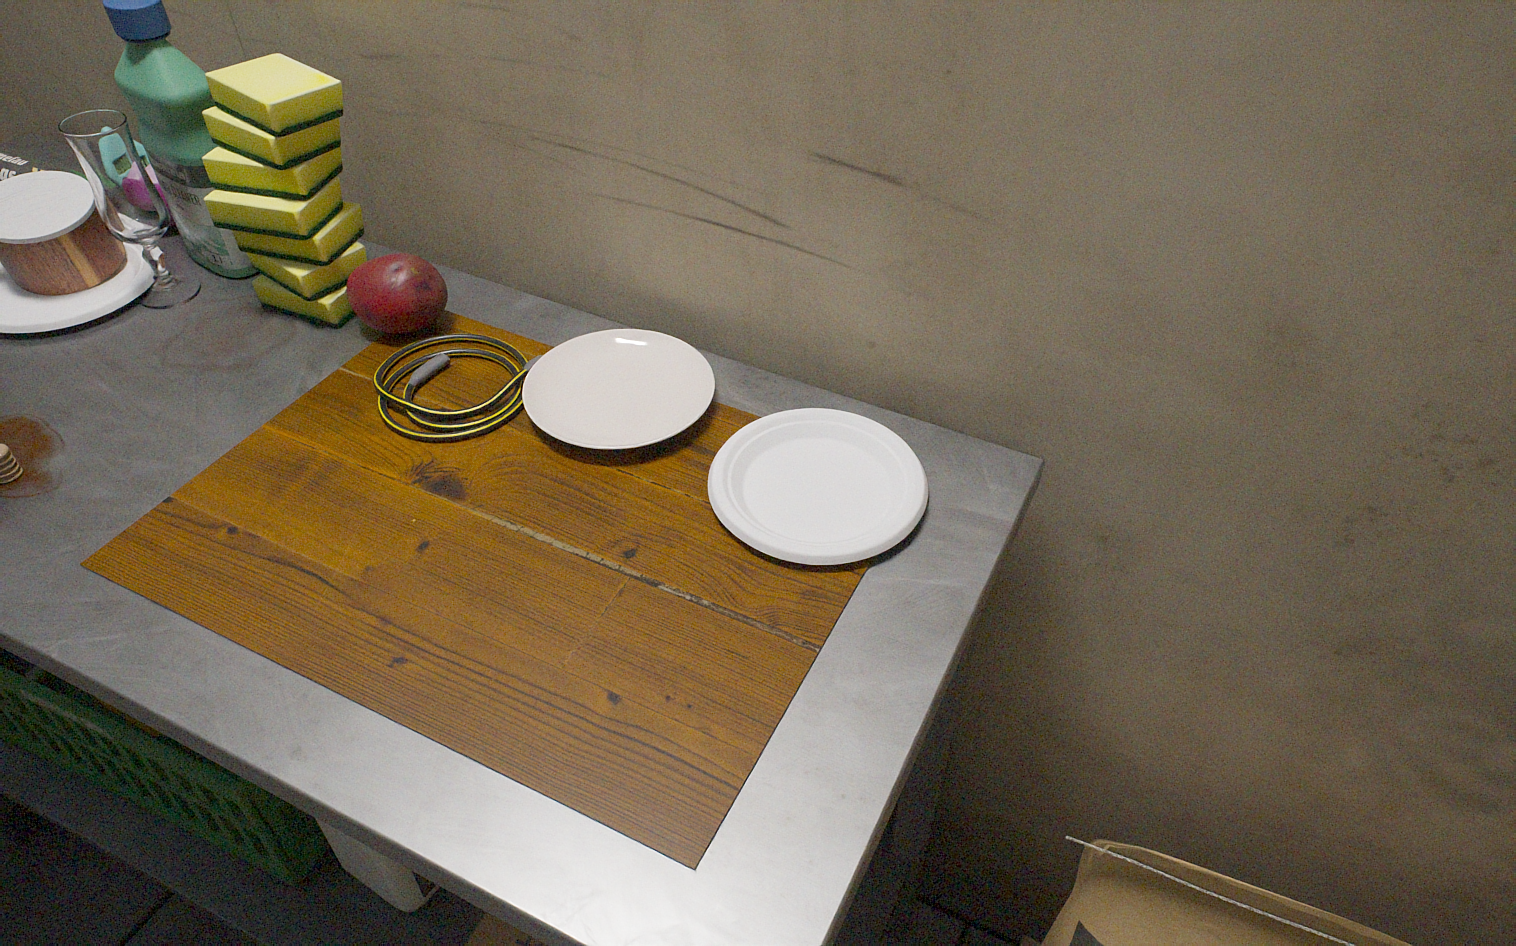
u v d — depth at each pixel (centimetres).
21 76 123.6
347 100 101.8
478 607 75.5
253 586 76.6
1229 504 84.6
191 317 101.0
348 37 96.7
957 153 76.6
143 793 128.4
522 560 78.8
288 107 87.6
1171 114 68.3
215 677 71.2
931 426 91.3
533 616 75.0
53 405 91.3
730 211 89.1
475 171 99.9
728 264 92.8
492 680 71.0
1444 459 74.2
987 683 112.4
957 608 76.5
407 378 94.4
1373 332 71.0
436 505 82.9
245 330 99.6
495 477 85.3
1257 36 63.3
